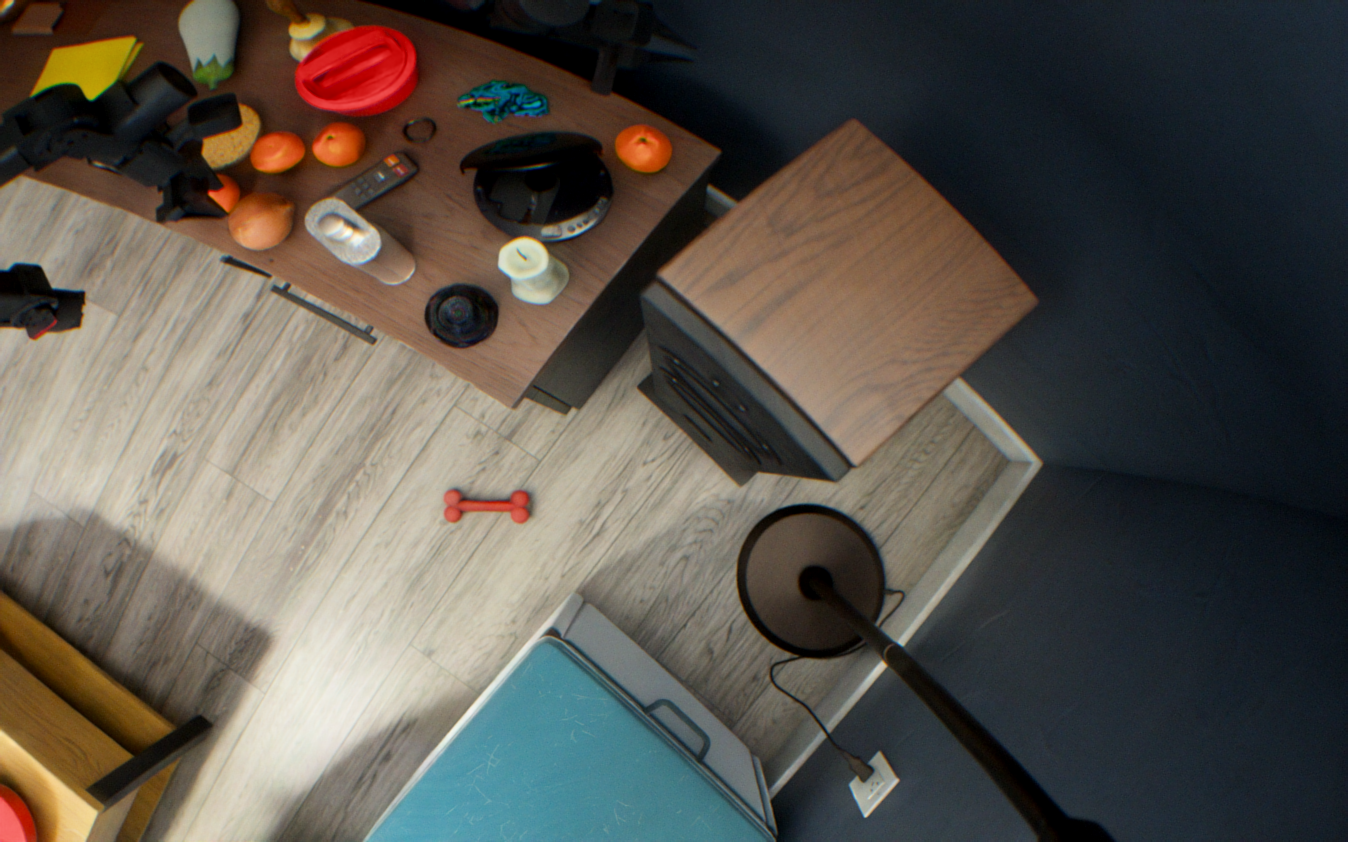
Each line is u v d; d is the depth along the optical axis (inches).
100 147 18.97
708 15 17.90
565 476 54.58
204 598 64.16
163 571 63.92
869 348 17.79
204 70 24.30
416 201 28.08
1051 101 10.12
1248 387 13.75
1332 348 7.72
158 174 22.21
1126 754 23.26
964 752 35.32
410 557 59.42
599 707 44.16
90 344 56.58
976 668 38.31
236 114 20.38
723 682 58.00
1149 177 9.63
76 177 29.25
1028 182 15.43
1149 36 4.39
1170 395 19.65
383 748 66.08
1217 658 19.51
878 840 38.82
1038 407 33.94
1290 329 9.12
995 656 36.88
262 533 60.95
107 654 68.16
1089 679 27.66
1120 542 28.91
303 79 22.92
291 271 30.49
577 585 57.64
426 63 24.47
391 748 65.93
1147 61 5.29
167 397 57.61
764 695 57.63
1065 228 16.24
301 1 23.08
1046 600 34.11
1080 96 8.83
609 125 24.69
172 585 64.27
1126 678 25.01
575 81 23.83
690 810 45.21
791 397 19.09
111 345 56.36
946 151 17.64
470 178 27.16
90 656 68.62
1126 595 27.01
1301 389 10.70
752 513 52.57
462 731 46.69
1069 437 33.57
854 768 43.21
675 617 56.95
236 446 58.39
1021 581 37.70
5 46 24.68
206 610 64.55
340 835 70.10
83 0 23.03
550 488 55.17
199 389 56.90
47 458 61.68
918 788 37.84
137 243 51.97
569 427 53.02
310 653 64.18
